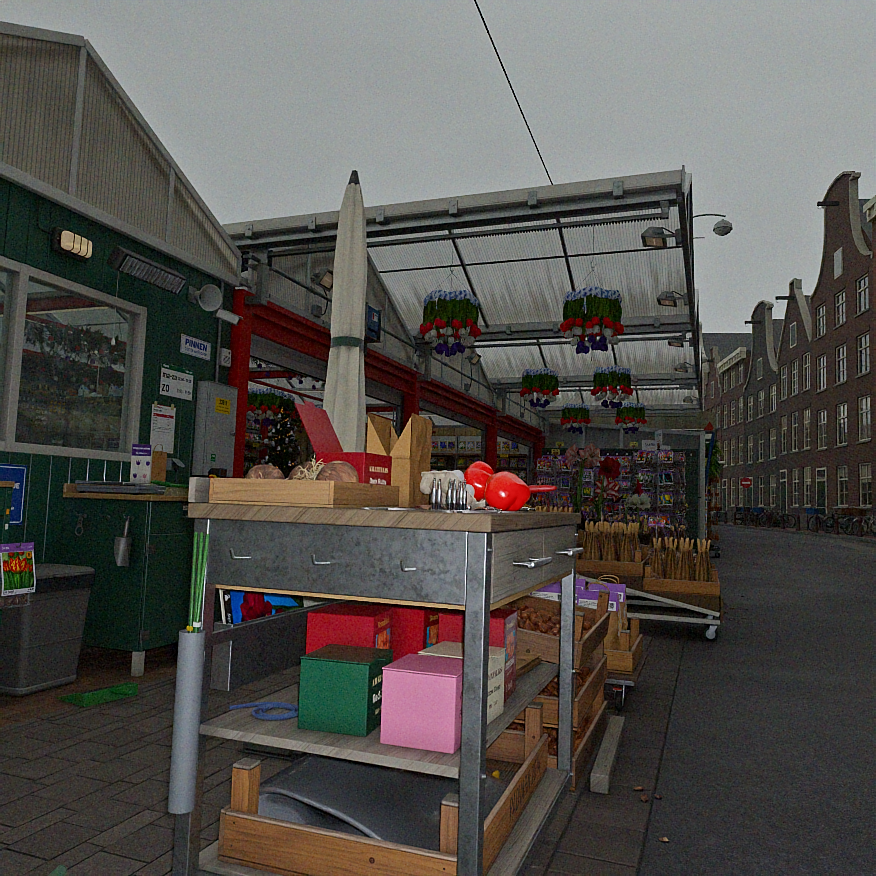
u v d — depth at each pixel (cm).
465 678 121.2
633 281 707.1
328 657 139.6
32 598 307.5
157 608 356.5
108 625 354.2
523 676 186.3
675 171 422.8
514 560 138.7
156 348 453.7
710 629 491.3
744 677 388.2
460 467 1482.9
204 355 495.9
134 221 431.2
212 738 264.1
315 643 156.2
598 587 352.9
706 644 480.2
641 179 429.2
